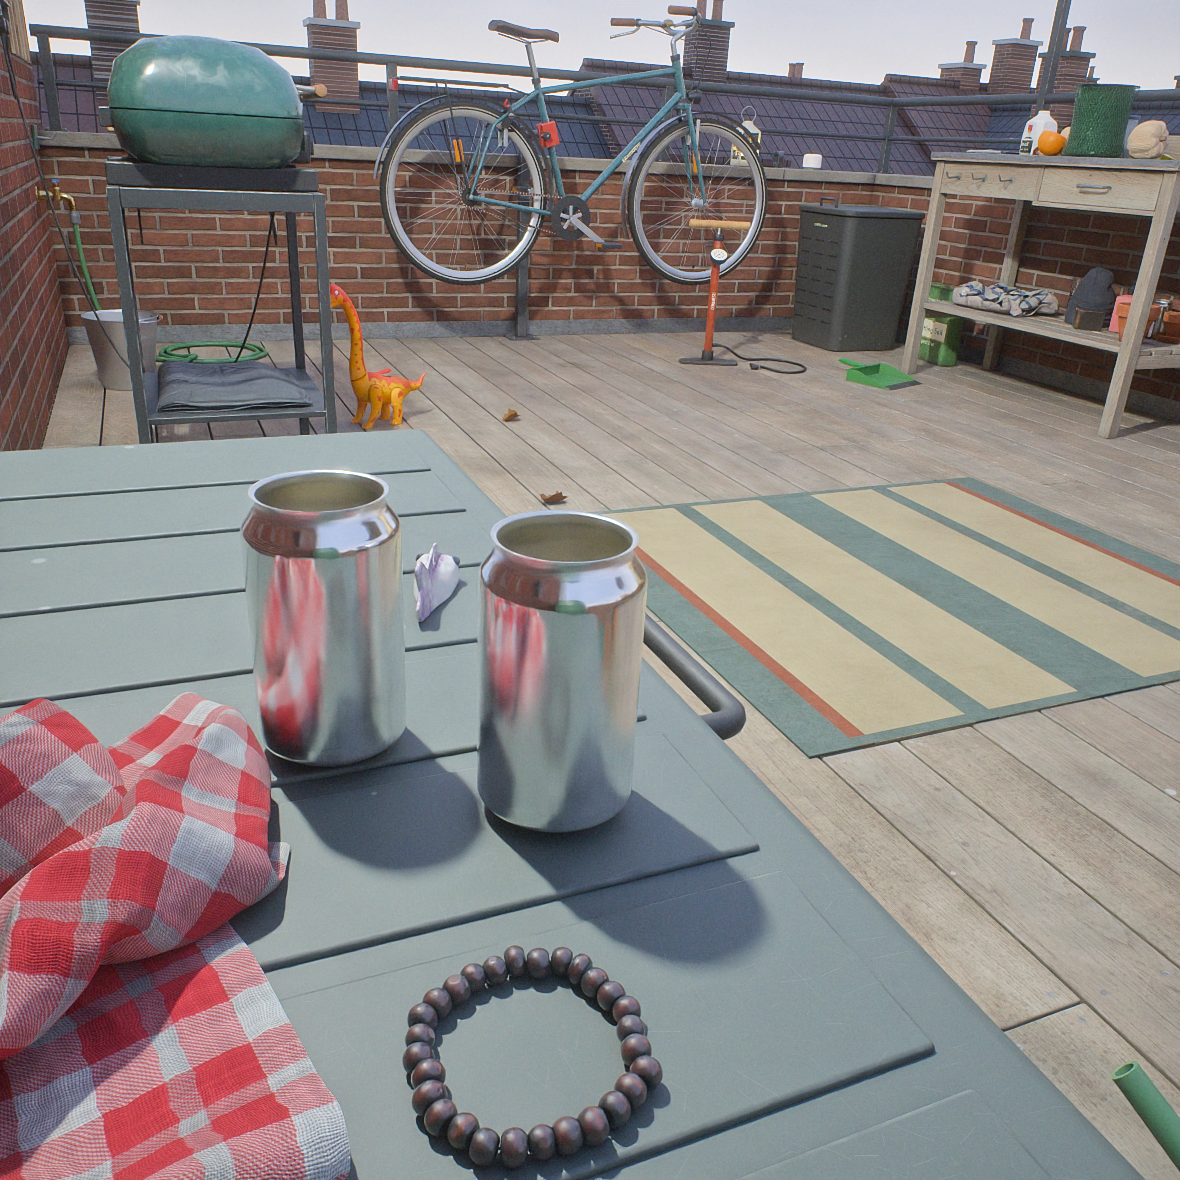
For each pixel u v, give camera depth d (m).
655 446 3.059
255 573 0.406
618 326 4.891
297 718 0.425
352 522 0.403
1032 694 1.715
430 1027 0.310
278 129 2.143
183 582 0.620
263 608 0.410
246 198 2.155
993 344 4.444
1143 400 3.866
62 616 0.575
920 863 1.291
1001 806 1.416
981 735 1.591
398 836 0.405
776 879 0.392
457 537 0.714
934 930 1.179
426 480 0.830
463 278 4.163
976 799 1.429
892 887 1.245
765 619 1.939
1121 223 3.870
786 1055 0.315
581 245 4.665
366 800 0.426
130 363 2.191
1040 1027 1.053
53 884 0.310
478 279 4.185
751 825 0.428
